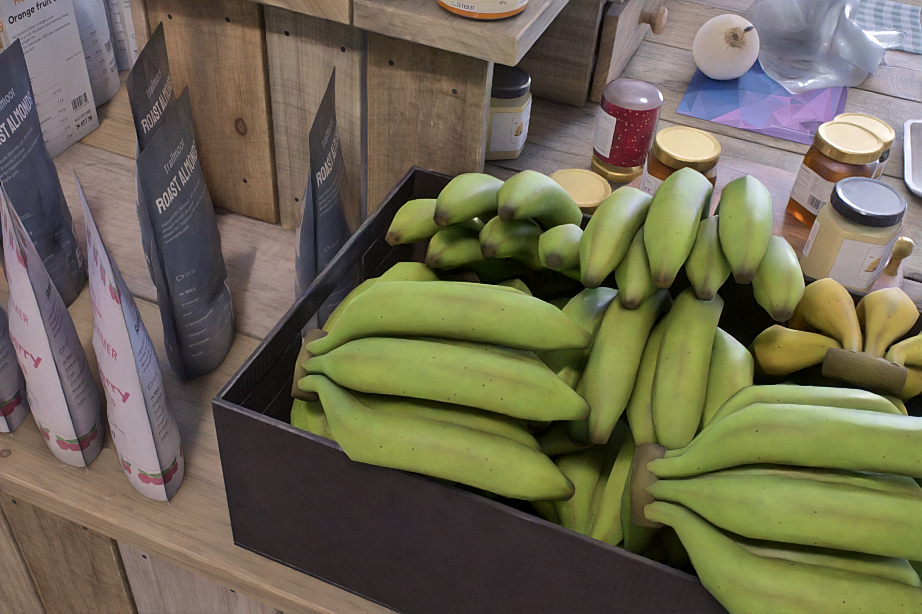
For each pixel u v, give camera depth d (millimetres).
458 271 869
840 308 612
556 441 655
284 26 839
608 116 1063
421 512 580
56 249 851
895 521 471
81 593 900
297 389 603
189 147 755
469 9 730
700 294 597
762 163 1164
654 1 1399
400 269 683
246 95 908
